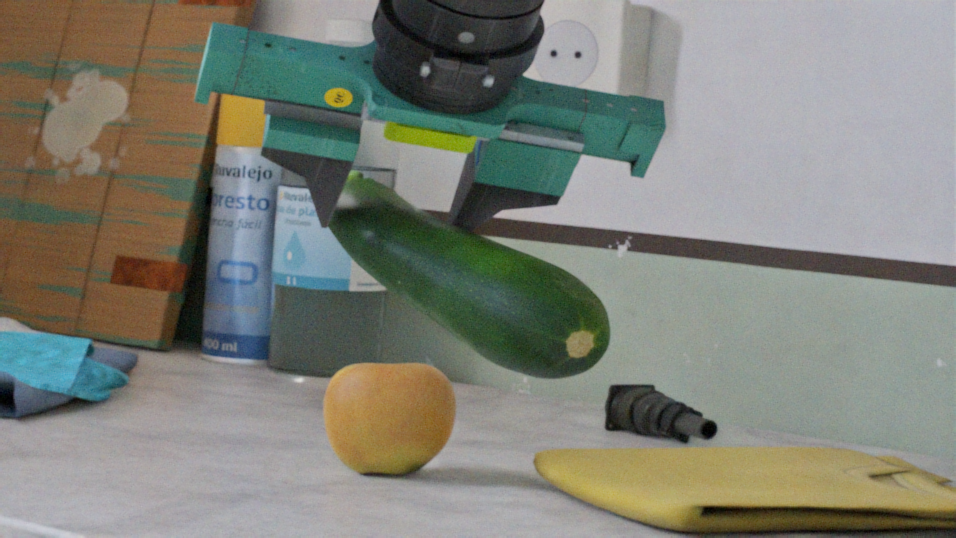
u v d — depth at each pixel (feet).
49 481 3.954
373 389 4.161
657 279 5.325
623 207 5.372
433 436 4.181
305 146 3.267
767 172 5.149
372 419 4.156
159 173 5.937
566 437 4.851
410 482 4.184
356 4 5.813
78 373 4.874
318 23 5.888
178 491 3.943
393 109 3.174
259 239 5.668
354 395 4.169
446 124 3.193
